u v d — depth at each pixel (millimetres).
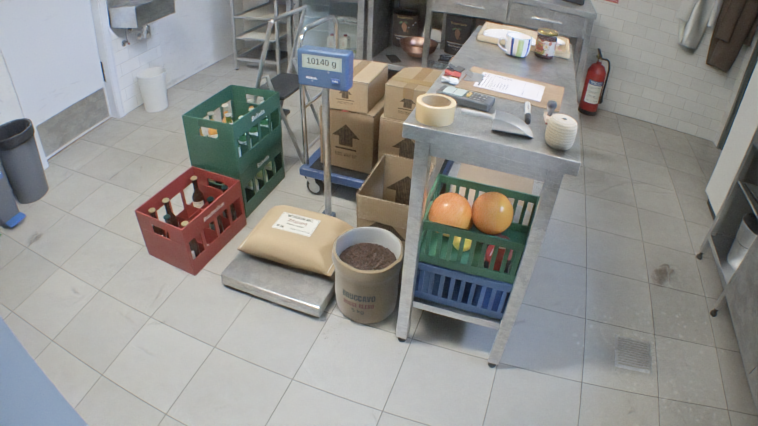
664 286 1945
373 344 1657
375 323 1738
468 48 1710
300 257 1759
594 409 1437
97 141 2790
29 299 1635
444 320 1766
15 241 1921
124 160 2597
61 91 2544
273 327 1689
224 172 2082
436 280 1650
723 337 1676
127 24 2652
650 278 1989
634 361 1602
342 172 2267
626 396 1473
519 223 1605
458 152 1161
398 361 1602
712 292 1909
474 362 1609
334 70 1709
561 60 1702
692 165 2965
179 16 3386
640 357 1616
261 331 1669
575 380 1542
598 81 3305
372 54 3380
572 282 1960
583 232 2255
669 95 3331
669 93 3322
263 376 1509
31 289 1682
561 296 1889
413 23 3592
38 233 1990
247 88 2249
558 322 1771
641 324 1758
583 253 2122
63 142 2676
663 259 2104
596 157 2919
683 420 1365
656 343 1671
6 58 2012
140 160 2603
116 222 2115
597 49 3365
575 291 1915
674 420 1369
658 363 1587
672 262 2086
